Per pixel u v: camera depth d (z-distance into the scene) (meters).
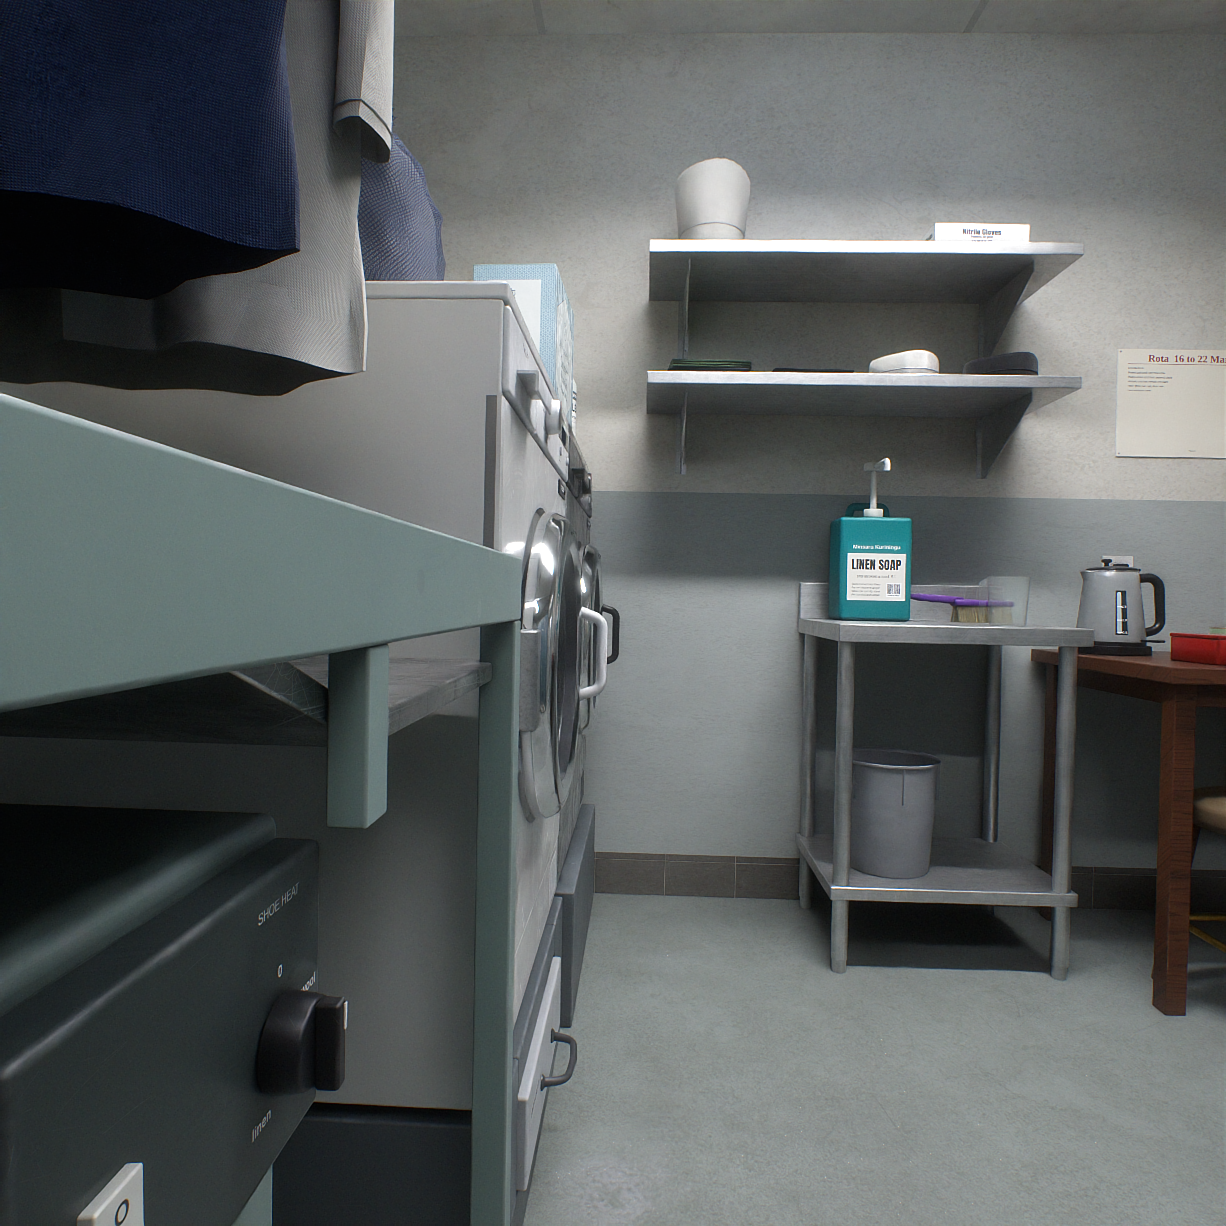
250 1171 0.312
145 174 0.430
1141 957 1.870
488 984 0.755
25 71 0.416
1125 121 2.151
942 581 2.177
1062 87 2.157
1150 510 2.154
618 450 2.212
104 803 0.857
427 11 2.133
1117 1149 1.202
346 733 0.358
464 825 0.841
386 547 0.372
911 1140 1.218
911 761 1.989
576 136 2.212
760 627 2.198
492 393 0.838
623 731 2.215
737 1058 1.432
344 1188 0.848
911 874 1.822
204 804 0.853
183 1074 0.265
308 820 0.848
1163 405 2.146
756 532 2.197
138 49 0.434
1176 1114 1.287
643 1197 1.092
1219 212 2.142
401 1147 0.846
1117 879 2.162
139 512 0.189
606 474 2.214
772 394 1.966
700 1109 1.285
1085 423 2.159
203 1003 0.277
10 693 0.151
